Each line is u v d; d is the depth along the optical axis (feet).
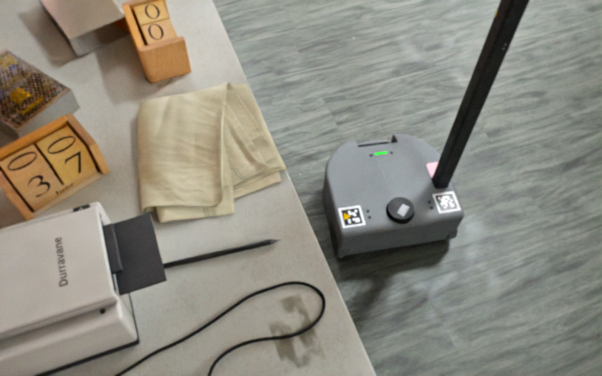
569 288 4.835
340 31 6.695
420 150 5.005
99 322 1.744
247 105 2.580
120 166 2.420
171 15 3.005
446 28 6.773
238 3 6.951
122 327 1.800
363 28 6.736
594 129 5.894
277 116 5.891
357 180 4.798
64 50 2.828
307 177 5.446
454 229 4.801
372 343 4.514
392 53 6.495
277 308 2.065
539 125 5.908
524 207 5.306
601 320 4.674
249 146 2.452
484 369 4.415
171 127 2.469
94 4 2.847
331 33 6.670
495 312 4.692
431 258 4.970
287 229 2.259
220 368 1.934
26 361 1.743
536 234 5.138
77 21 2.769
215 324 2.024
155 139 2.414
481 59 3.592
